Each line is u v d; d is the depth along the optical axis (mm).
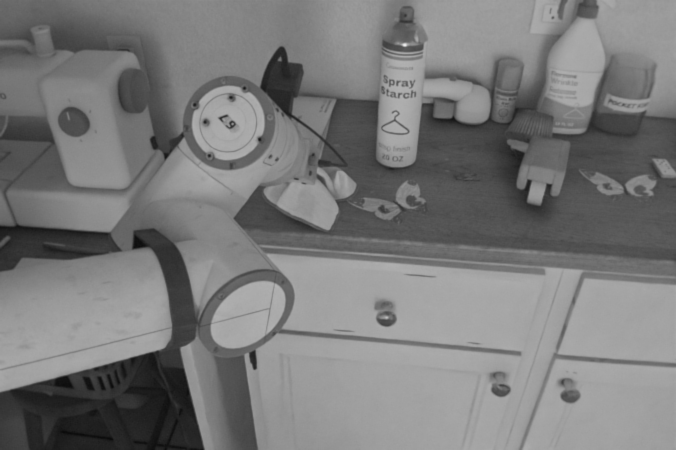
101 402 1092
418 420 1023
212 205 483
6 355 331
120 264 386
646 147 967
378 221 789
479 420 989
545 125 889
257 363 972
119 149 916
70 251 964
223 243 431
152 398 1618
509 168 907
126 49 1096
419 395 980
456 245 749
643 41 990
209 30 1071
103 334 365
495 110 1029
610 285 778
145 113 994
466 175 887
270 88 612
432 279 807
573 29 907
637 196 843
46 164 1035
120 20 1078
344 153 944
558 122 987
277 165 525
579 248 744
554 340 878
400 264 803
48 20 1092
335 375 973
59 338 349
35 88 875
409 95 829
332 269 817
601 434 990
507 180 878
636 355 852
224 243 431
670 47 989
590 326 827
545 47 1019
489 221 791
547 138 869
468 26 1013
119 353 382
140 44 1098
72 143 906
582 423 977
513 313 828
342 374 969
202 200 482
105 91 857
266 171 510
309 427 1074
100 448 1487
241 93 470
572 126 987
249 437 1331
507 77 985
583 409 953
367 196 840
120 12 1068
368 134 999
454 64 1057
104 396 1077
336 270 817
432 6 999
